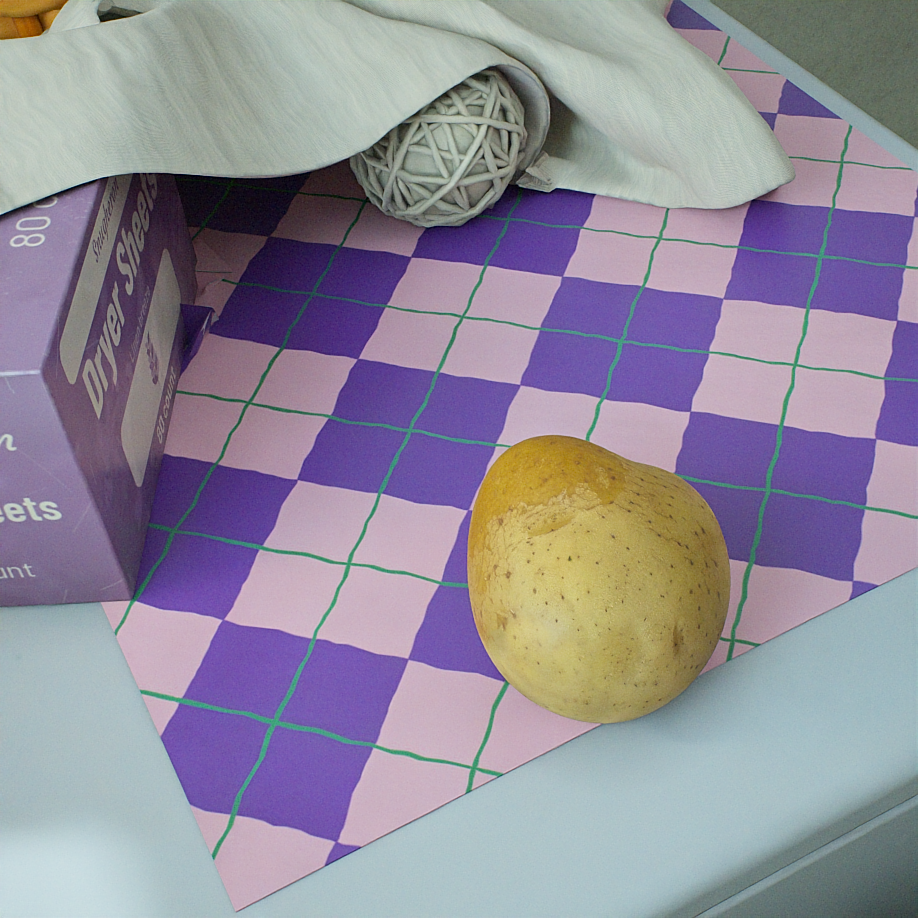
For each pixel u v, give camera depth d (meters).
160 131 0.471
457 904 0.382
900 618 0.433
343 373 0.528
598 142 0.602
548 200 0.591
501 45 0.565
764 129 0.553
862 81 1.316
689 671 0.394
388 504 0.482
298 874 0.391
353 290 0.561
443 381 0.521
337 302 0.556
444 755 0.413
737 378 0.509
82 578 0.452
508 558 0.392
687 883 0.383
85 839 0.405
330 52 0.543
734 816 0.393
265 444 0.506
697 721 0.414
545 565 0.384
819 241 0.557
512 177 0.594
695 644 0.391
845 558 0.450
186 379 0.533
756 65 0.646
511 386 0.516
